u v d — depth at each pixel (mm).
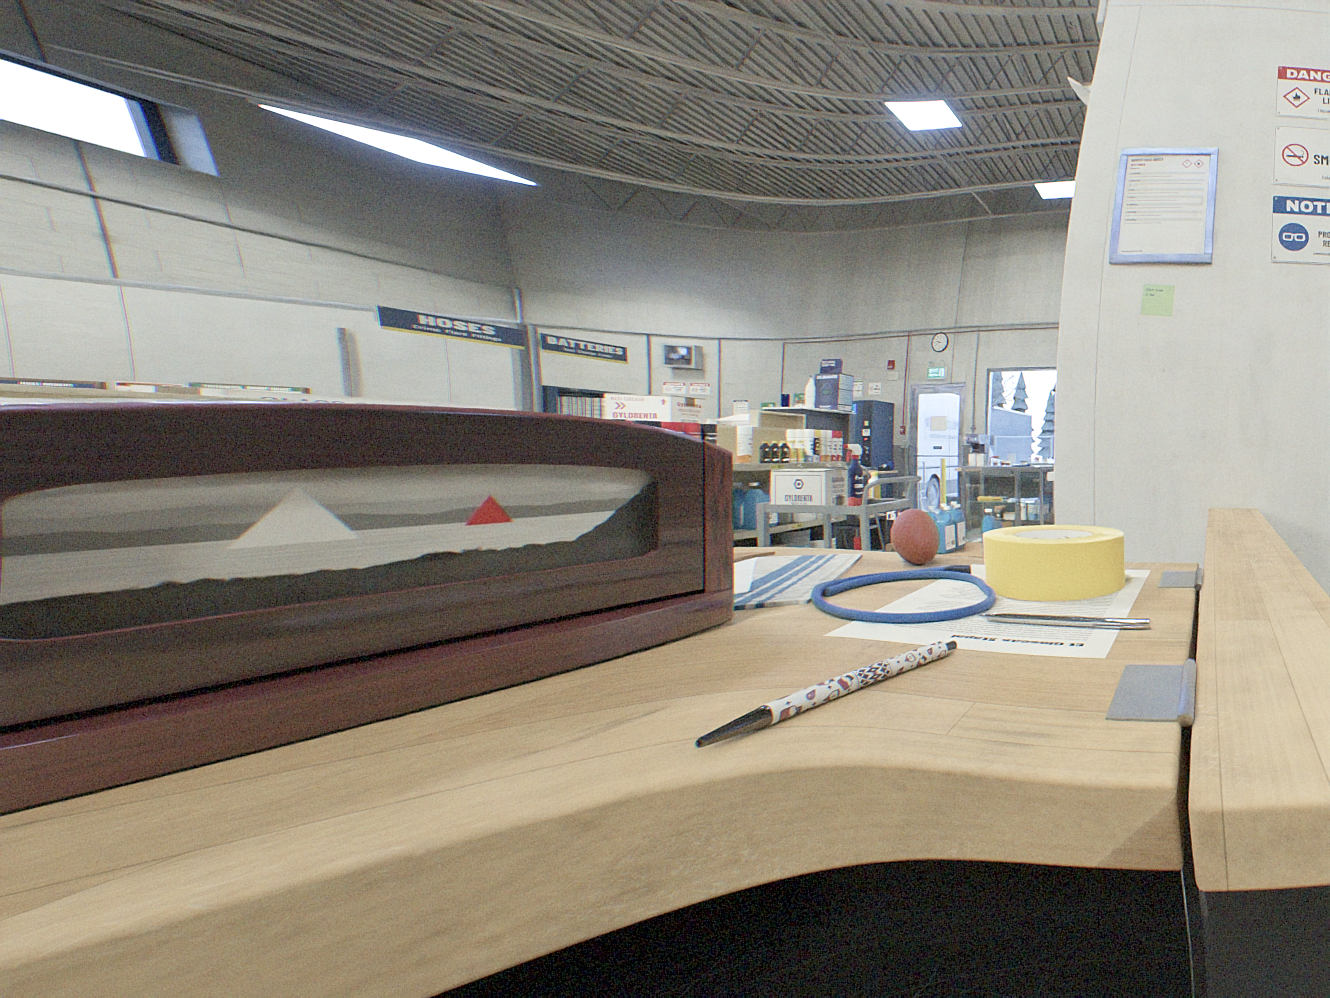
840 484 2077
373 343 4908
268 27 4921
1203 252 1411
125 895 176
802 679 250
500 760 204
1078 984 594
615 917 176
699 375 7204
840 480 2077
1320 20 1458
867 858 186
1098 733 245
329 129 5769
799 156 5380
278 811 199
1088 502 1377
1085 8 3728
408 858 170
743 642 297
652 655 283
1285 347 1449
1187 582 580
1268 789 207
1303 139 1450
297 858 175
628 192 7102
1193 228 1406
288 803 202
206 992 167
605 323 7056
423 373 4934
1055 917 590
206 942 167
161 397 1934
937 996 568
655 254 7131
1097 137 1368
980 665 310
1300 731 261
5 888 188
